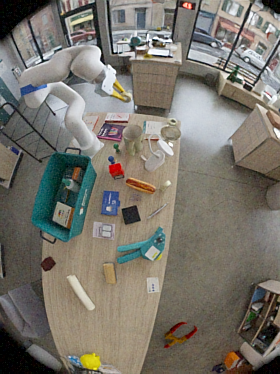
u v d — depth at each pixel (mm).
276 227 1524
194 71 2411
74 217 413
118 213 565
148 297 451
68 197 562
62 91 349
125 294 448
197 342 873
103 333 339
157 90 1576
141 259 510
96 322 365
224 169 1757
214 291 1217
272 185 1604
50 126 1829
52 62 164
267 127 970
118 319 391
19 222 1256
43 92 256
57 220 503
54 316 320
